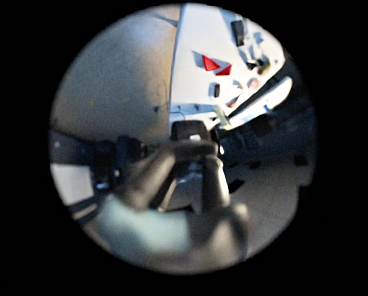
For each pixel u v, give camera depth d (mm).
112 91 439
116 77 326
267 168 1446
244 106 1387
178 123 511
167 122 1637
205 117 597
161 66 434
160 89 727
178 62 143
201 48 94
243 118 771
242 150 4457
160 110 1148
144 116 1166
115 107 675
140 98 752
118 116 870
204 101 381
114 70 248
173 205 1669
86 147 832
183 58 130
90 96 264
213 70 179
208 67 157
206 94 322
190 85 254
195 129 527
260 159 2563
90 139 938
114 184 1717
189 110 452
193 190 2555
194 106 418
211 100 373
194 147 83
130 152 1702
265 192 671
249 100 1108
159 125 1678
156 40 164
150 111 1090
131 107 834
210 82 243
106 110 617
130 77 417
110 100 525
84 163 647
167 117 1428
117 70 268
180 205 1637
